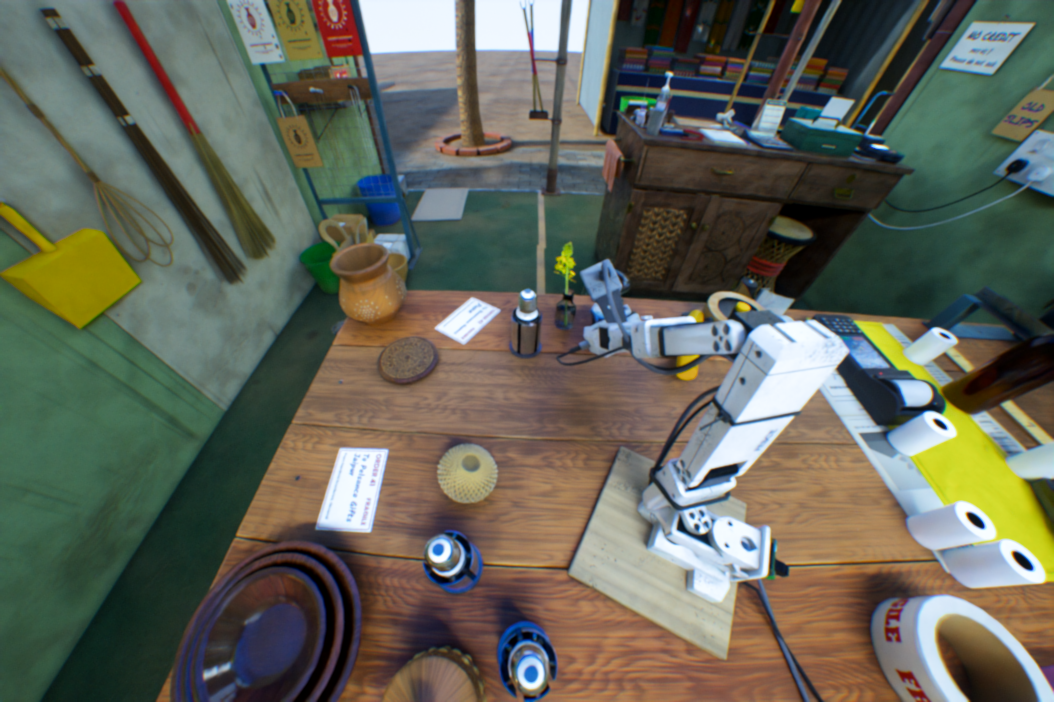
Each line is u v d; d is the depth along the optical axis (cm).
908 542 31.7
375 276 46.6
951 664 24.6
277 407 135.1
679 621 27.3
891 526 32.9
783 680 24.8
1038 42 86.1
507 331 53.4
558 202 273.1
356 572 30.6
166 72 95.8
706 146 118.0
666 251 158.1
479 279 196.3
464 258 211.8
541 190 288.8
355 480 36.8
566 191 289.9
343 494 35.7
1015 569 24.8
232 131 124.7
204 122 111.9
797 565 31.4
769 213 137.8
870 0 343.7
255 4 109.8
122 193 86.2
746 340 16.9
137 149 89.9
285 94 135.1
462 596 29.6
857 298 154.5
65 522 77.2
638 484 36.1
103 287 83.1
